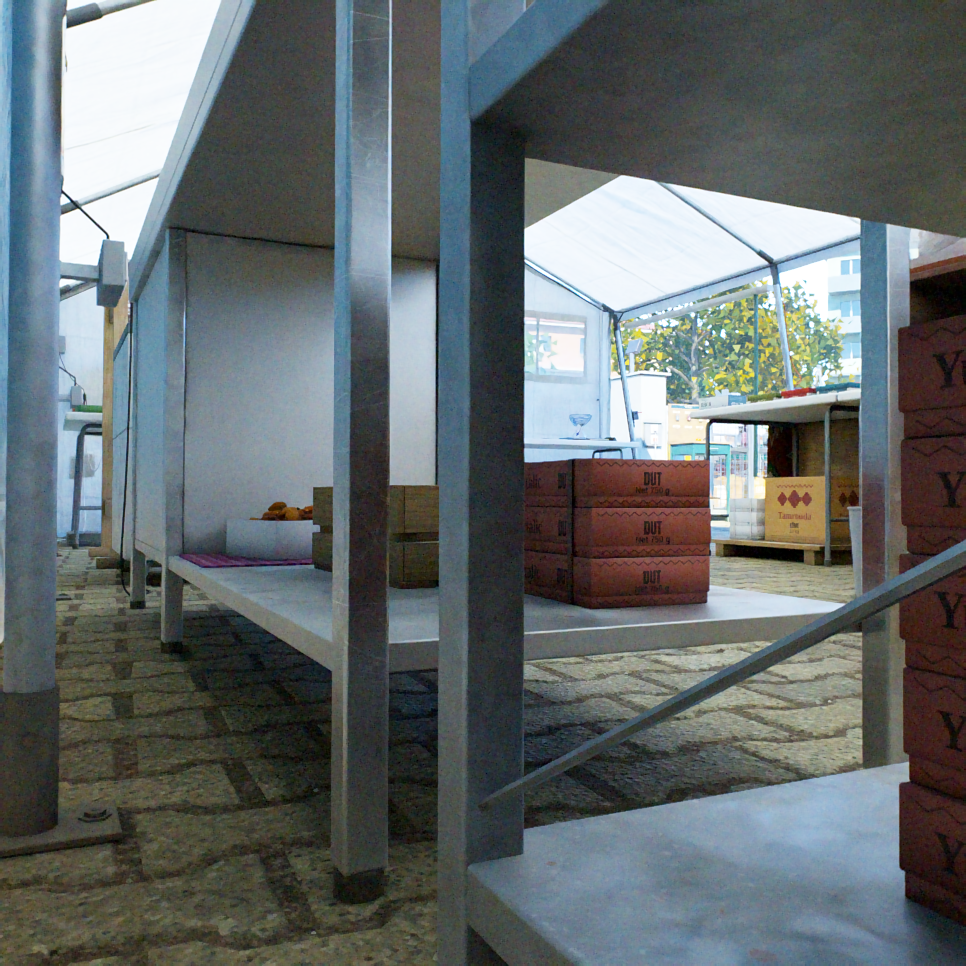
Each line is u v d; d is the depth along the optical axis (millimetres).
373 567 686
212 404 1793
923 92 424
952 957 362
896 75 407
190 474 1773
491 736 459
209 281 1794
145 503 2156
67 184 4214
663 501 982
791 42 377
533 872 443
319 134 1300
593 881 433
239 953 604
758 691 1429
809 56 389
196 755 1060
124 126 3755
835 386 3984
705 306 7188
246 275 1825
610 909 403
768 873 442
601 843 480
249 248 1829
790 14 355
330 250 1901
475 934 453
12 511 795
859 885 429
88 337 6393
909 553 419
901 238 936
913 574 228
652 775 990
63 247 5241
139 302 2364
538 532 1059
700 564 997
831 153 499
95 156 4000
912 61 393
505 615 463
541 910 402
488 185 463
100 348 6426
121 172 4439
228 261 1811
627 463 963
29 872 731
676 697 314
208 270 1794
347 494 679
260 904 675
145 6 2872
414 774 991
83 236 5176
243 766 1024
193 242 1782
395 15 977
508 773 462
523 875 439
